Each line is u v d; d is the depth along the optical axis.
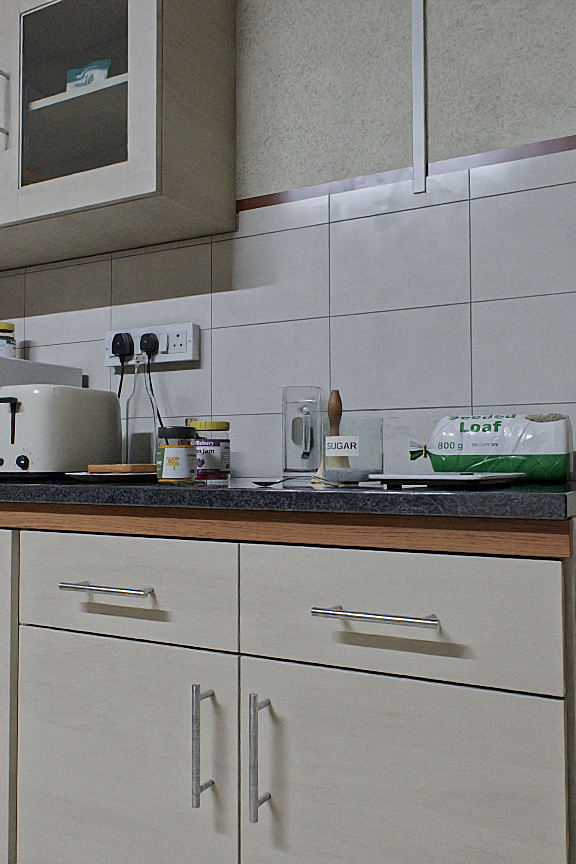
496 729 0.911
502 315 1.438
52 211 1.616
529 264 1.417
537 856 0.884
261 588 1.070
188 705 1.123
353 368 1.580
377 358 1.555
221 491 1.079
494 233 1.450
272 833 1.050
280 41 1.698
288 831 1.038
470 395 1.462
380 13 1.585
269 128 1.704
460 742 0.931
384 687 0.979
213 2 1.675
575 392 1.371
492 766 0.912
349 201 1.596
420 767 0.954
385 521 0.984
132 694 1.173
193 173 1.595
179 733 1.129
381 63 1.580
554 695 0.881
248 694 1.075
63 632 1.244
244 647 1.080
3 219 1.686
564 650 0.886
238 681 1.085
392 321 1.542
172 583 1.143
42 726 1.259
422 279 1.515
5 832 1.292
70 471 1.527
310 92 1.657
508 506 0.889
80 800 1.215
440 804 0.940
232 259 1.730
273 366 1.670
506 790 0.903
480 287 1.459
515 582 0.906
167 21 1.527
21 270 2.051
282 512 1.056
